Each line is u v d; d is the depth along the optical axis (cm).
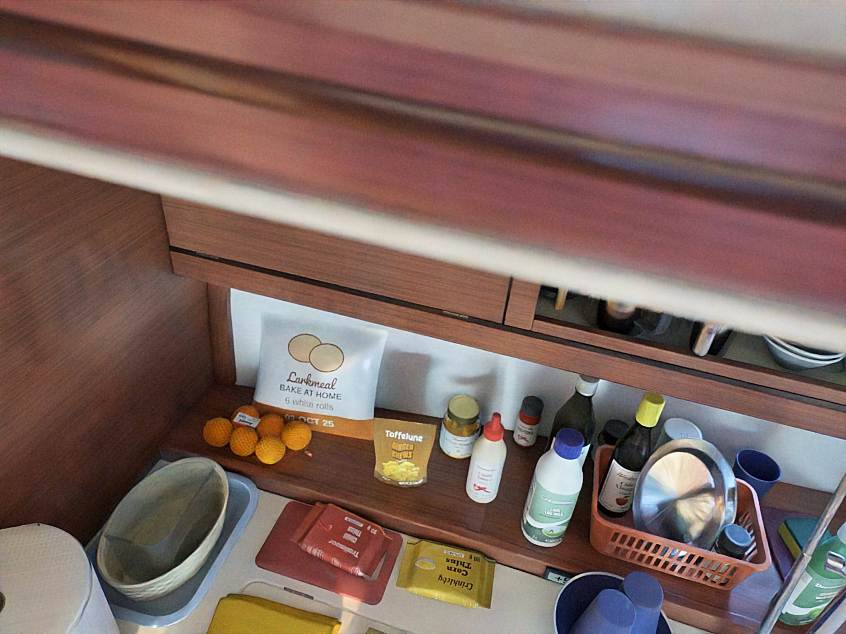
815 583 87.9
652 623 83.7
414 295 92.0
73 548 71.3
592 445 120.6
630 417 116.5
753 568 90.7
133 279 94.5
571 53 21.7
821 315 26.9
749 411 86.5
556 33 21.6
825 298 24.4
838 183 21.5
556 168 23.5
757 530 96.8
